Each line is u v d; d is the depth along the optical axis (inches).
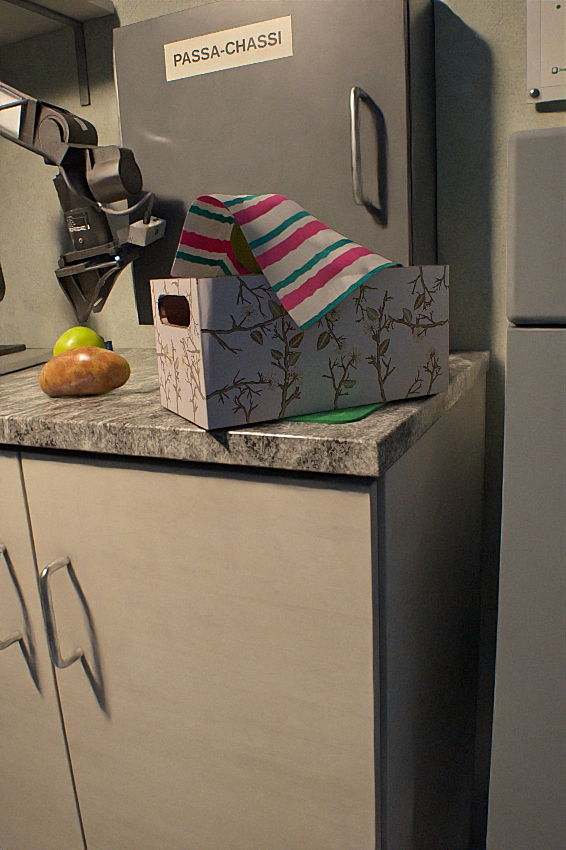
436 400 26.20
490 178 36.43
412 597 25.35
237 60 35.07
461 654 36.66
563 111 34.08
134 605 26.33
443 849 36.16
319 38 32.98
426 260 36.68
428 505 26.86
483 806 45.66
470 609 38.48
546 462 20.15
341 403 23.76
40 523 27.56
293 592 22.89
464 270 38.22
